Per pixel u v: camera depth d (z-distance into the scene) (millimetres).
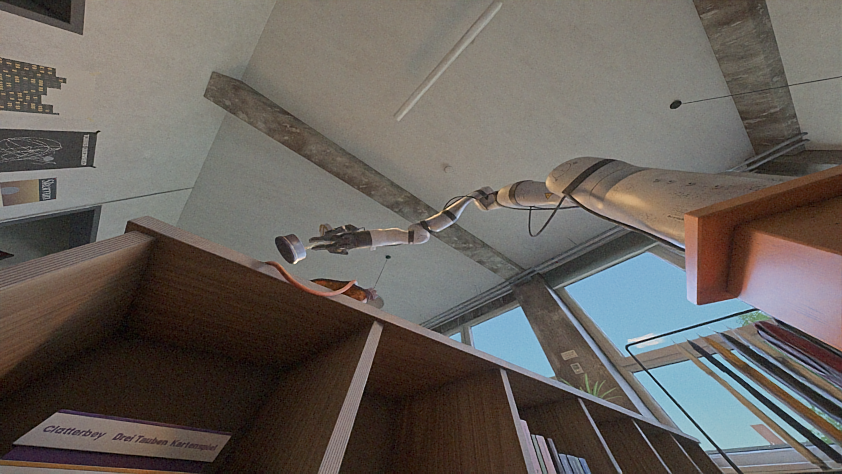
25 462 168
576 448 553
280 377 522
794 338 1186
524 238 3186
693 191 195
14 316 208
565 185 367
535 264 3512
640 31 1819
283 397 414
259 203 2869
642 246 2682
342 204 2866
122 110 1555
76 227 2119
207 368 459
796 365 1143
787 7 1481
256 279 323
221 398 439
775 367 1181
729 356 1295
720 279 177
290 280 304
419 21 1796
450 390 553
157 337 434
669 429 863
